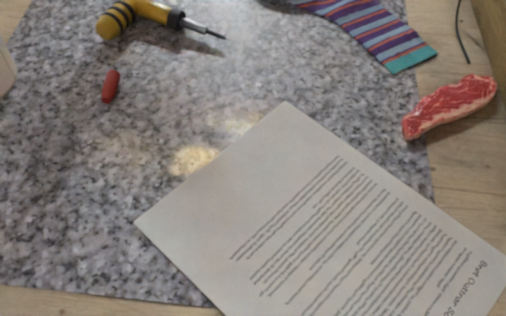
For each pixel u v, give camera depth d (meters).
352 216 0.449
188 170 0.477
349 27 0.607
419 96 0.543
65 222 0.441
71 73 0.554
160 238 0.432
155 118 0.516
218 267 0.417
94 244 0.429
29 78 0.548
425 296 0.405
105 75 0.553
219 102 0.531
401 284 0.411
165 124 0.512
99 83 0.546
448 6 0.641
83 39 0.589
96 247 0.427
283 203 0.456
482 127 0.518
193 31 0.601
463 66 0.573
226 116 0.520
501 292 0.409
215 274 0.414
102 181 0.468
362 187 0.468
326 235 0.437
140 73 0.556
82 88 0.541
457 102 0.524
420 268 0.420
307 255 0.425
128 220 0.444
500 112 0.531
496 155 0.496
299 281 0.411
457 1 0.647
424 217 0.450
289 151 0.493
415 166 0.485
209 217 0.446
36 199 0.455
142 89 0.541
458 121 0.522
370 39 0.593
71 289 0.404
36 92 0.536
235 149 0.493
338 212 0.451
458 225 0.446
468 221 0.450
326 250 0.428
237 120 0.517
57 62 0.565
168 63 0.567
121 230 0.437
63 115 0.517
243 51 0.581
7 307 0.396
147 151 0.490
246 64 0.568
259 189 0.465
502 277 0.417
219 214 0.448
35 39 0.588
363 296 0.404
